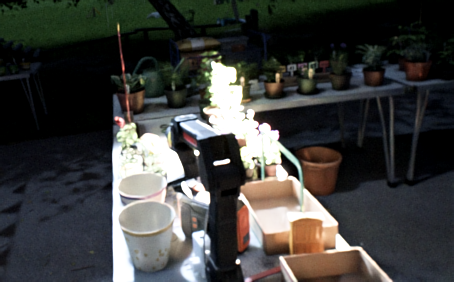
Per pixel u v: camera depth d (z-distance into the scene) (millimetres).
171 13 6514
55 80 7283
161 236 1145
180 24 6517
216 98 2033
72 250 2481
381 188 2750
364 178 2896
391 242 2227
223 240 922
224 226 910
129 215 1273
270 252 1198
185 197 1290
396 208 2517
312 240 1119
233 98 1996
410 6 8466
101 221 2751
